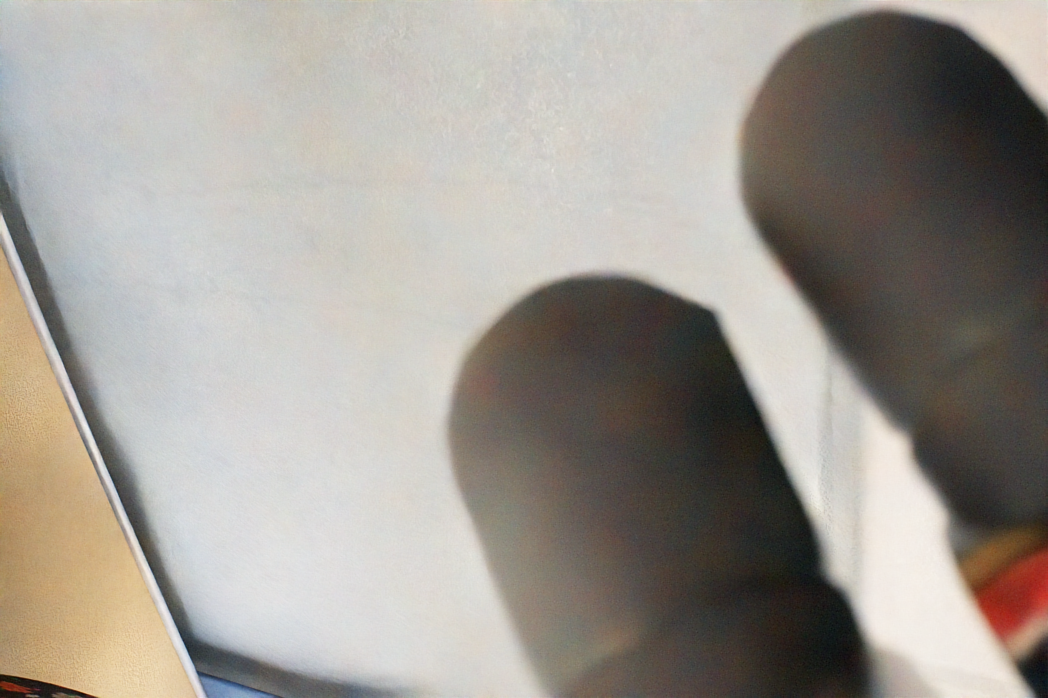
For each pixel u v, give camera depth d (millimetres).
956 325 64
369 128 273
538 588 65
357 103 271
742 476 64
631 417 64
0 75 306
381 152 276
